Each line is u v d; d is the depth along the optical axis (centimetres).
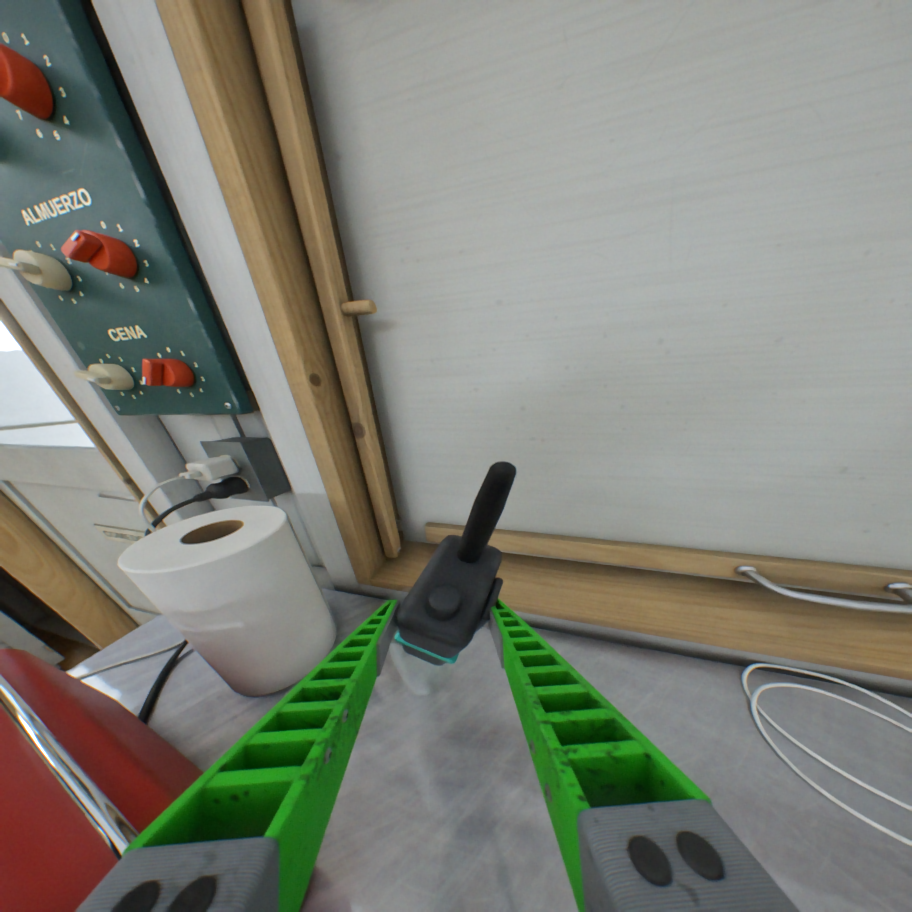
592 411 29.8
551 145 21.2
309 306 25.3
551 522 38.1
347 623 35.4
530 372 29.5
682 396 27.0
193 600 20.5
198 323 24.6
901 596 28.1
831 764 20.9
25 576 88.8
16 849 11.1
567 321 26.4
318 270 24.2
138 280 24.0
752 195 20.0
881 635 27.7
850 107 17.3
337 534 36.8
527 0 18.4
